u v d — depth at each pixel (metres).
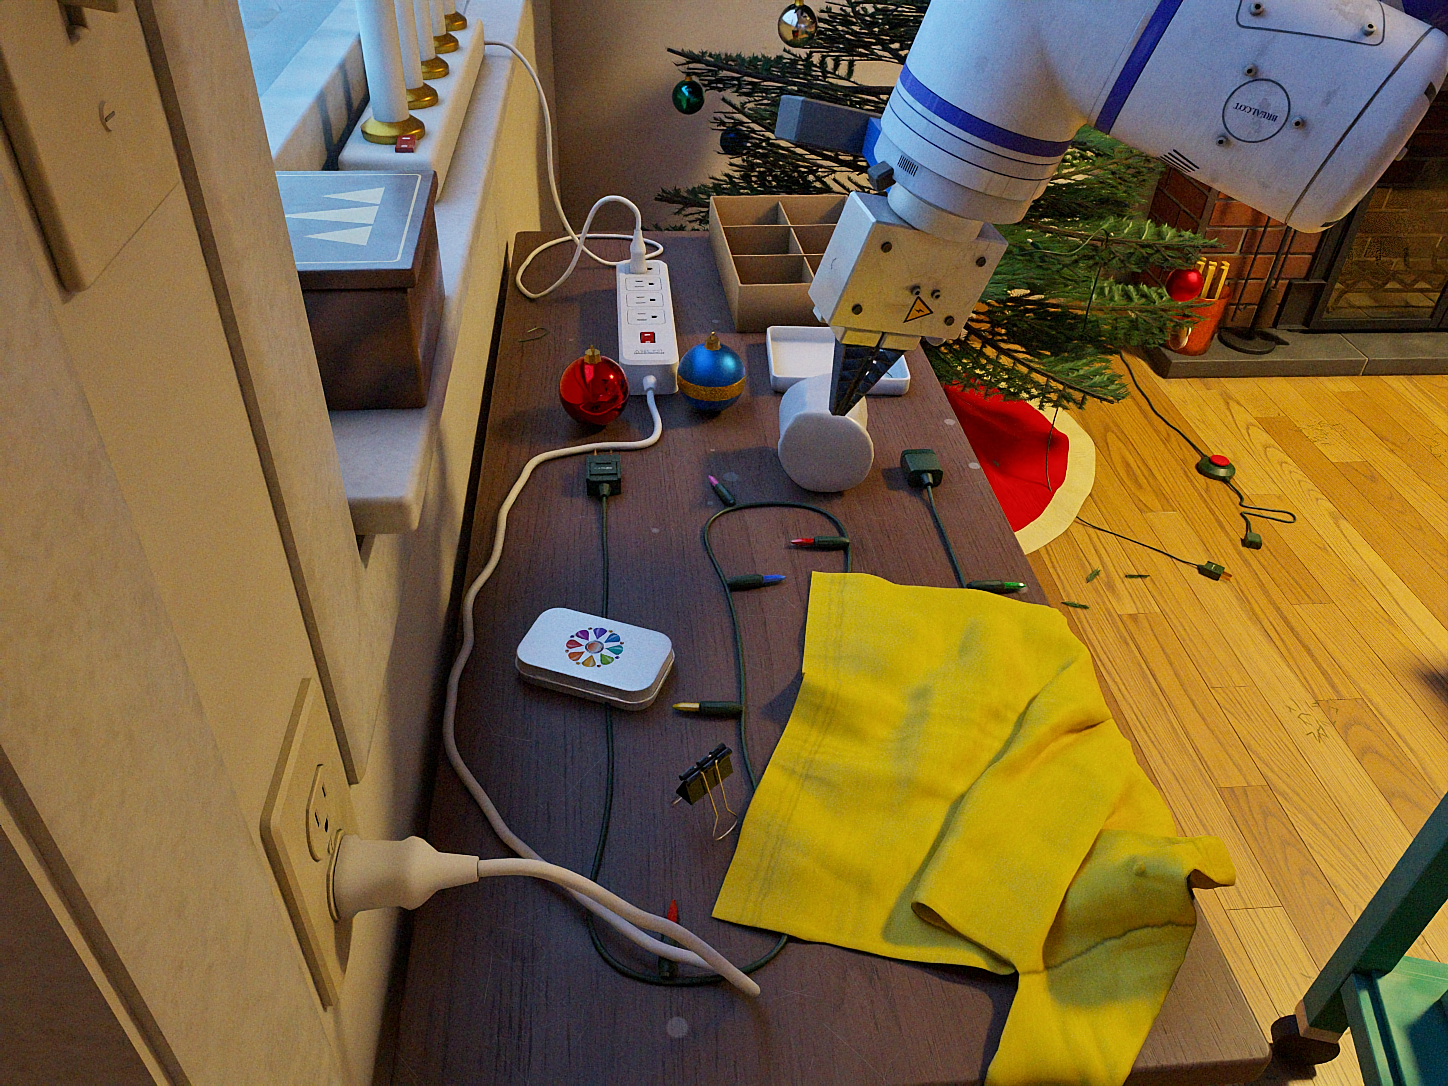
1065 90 0.535
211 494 0.318
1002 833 0.580
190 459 0.303
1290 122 0.490
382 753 0.532
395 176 0.573
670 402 0.954
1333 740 1.696
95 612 0.231
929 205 0.597
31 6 0.216
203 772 0.287
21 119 0.213
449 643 0.748
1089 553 2.052
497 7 1.197
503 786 0.613
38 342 0.211
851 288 0.628
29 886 0.218
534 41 1.825
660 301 1.035
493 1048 0.495
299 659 0.400
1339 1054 1.295
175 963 0.270
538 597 0.742
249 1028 0.317
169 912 0.266
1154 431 2.412
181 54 0.288
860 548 0.799
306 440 0.391
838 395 0.715
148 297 0.279
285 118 0.674
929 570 0.781
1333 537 2.121
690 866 0.576
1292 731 1.708
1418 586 2.010
